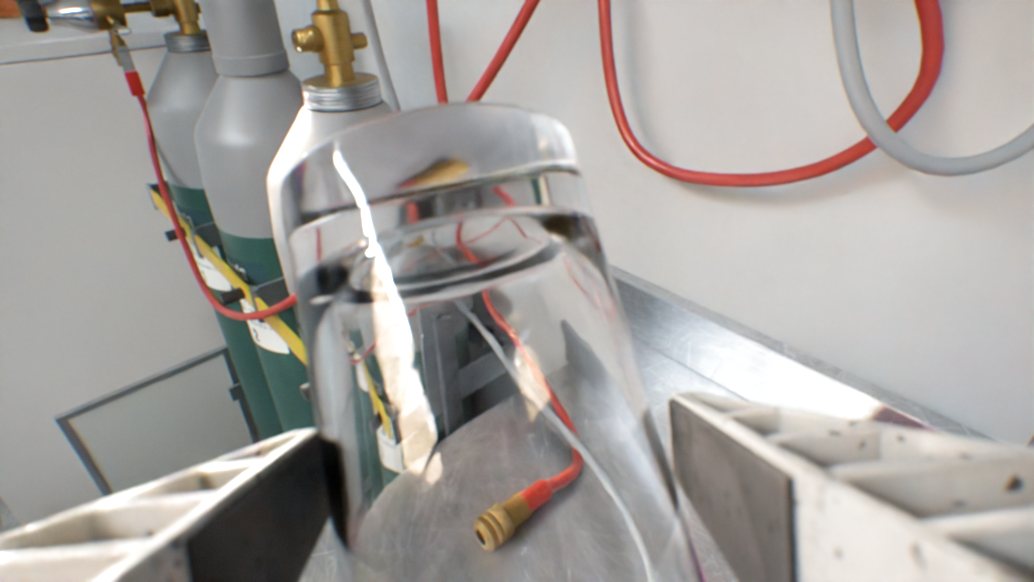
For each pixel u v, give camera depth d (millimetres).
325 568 366
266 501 73
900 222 370
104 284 1137
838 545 51
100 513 65
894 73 343
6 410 1105
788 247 434
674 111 463
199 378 1267
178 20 875
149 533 66
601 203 562
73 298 1110
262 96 722
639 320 554
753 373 477
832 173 390
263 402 1184
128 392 1164
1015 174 318
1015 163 316
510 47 435
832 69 367
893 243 378
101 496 1296
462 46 630
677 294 532
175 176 932
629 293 550
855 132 370
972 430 380
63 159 1018
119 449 1214
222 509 64
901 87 343
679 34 436
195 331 1299
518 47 567
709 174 414
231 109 717
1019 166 316
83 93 1002
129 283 1168
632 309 555
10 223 1001
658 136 484
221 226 791
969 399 379
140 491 71
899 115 319
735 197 451
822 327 437
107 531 65
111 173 1075
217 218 789
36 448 1166
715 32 414
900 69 340
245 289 750
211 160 734
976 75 315
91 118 1023
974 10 306
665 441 454
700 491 86
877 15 338
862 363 424
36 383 1122
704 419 83
